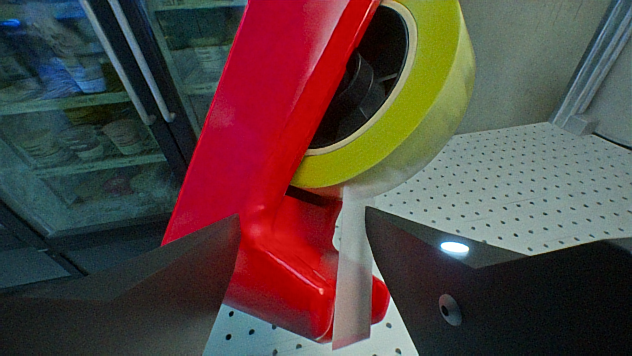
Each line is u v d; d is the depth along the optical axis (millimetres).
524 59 782
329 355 256
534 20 734
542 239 355
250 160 111
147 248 1095
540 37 725
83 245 1006
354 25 104
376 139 91
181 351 57
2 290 1146
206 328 68
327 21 111
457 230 378
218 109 144
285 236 109
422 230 68
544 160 506
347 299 86
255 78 131
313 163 109
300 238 117
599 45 517
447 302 52
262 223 101
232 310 297
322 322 72
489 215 396
